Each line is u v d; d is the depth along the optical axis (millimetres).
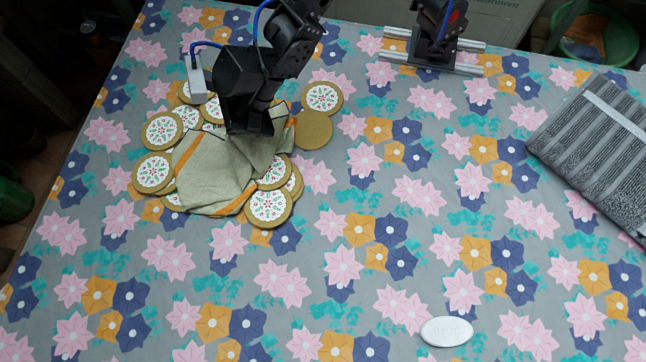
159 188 836
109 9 1983
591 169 794
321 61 986
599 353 736
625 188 780
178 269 799
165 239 821
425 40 898
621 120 833
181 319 763
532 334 750
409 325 758
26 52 1880
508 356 736
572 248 811
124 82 966
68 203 851
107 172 878
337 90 947
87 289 784
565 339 746
